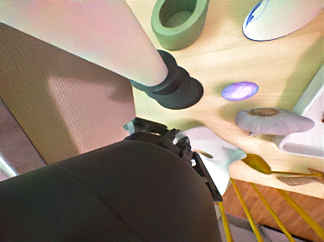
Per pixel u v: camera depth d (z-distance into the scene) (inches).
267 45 4.04
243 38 4.21
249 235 37.05
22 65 5.78
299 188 5.72
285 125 3.20
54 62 7.08
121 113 14.60
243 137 5.75
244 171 6.55
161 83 2.05
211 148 6.48
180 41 4.40
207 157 6.60
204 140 6.63
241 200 13.21
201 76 5.32
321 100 3.99
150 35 5.44
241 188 38.08
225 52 4.59
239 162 6.43
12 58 5.44
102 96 11.19
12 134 4.69
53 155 7.55
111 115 12.76
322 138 4.42
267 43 4.02
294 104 4.43
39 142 6.76
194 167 3.65
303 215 11.01
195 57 5.09
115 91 13.02
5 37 5.18
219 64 4.84
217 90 5.30
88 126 9.97
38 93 6.49
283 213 35.74
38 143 6.72
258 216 40.32
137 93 7.21
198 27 3.94
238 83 4.04
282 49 3.94
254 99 4.88
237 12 3.99
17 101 5.73
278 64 4.13
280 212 36.02
